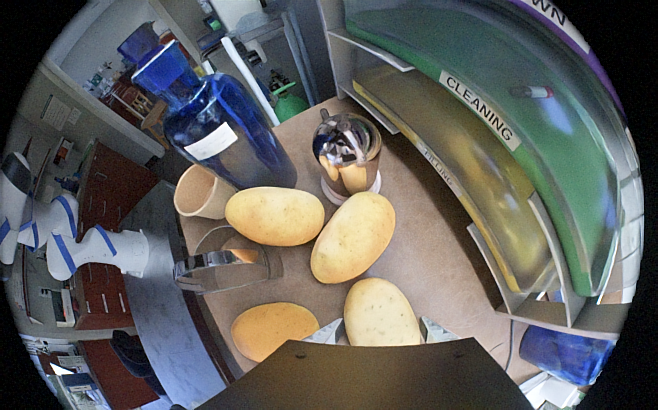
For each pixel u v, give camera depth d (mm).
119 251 404
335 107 268
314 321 171
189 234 260
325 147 136
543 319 77
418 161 223
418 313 181
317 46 694
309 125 267
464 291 175
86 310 370
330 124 135
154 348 424
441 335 107
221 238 229
